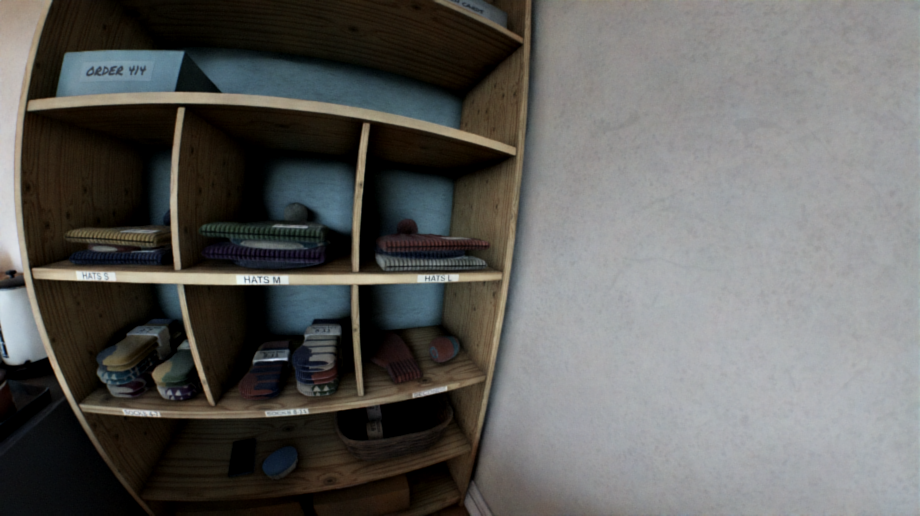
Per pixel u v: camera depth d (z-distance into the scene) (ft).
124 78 0.483
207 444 1.267
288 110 0.909
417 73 1.918
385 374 1.674
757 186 0.494
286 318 1.910
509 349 1.778
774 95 0.385
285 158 1.678
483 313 1.882
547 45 1.349
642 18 0.742
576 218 1.263
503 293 1.689
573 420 1.171
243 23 1.001
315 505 1.416
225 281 0.899
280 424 1.787
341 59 1.646
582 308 1.211
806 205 0.358
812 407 0.281
